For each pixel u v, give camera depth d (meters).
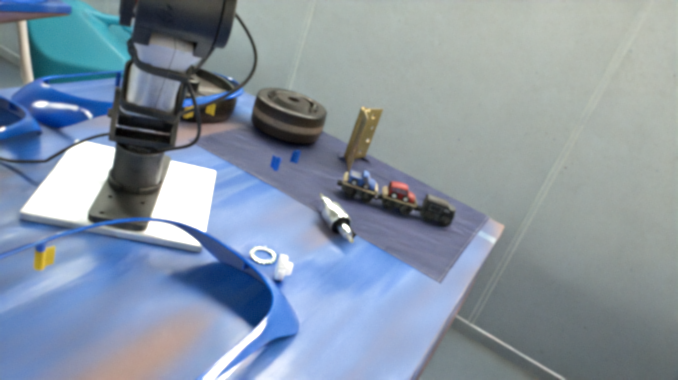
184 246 0.660
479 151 1.798
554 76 1.631
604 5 1.523
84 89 0.982
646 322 1.691
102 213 0.644
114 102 0.663
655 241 1.619
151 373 0.489
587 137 1.632
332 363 0.574
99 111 0.823
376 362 0.597
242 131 1.044
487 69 1.717
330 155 1.081
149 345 0.517
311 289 0.676
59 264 0.573
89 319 0.521
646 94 1.531
